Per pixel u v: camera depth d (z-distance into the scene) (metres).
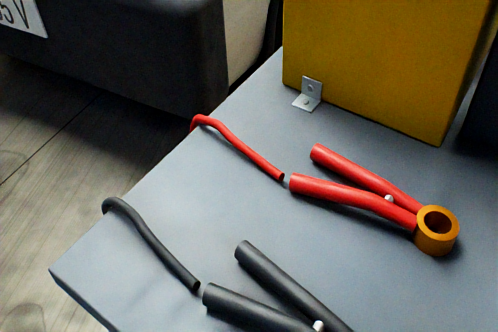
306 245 0.342
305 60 0.443
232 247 0.343
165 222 0.362
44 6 1.167
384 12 0.364
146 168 1.555
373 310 0.304
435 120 0.391
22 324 1.181
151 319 0.306
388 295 0.311
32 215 1.432
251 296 0.315
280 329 0.278
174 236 0.353
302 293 0.291
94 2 1.063
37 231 1.388
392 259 0.331
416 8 0.346
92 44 1.165
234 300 0.294
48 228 1.394
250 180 0.390
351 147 0.413
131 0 1.005
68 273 0.333
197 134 0.434
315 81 0.447
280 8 1.372
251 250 0.321
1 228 1.401
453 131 0.422
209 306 0.302
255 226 0.356
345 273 0.324
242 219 0.361
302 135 0.427
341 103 0.446
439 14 0.338
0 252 1.340
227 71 1.179
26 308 1.212
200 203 0.374
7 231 1.392
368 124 0.434
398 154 0.404
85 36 1.159
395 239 0.342
